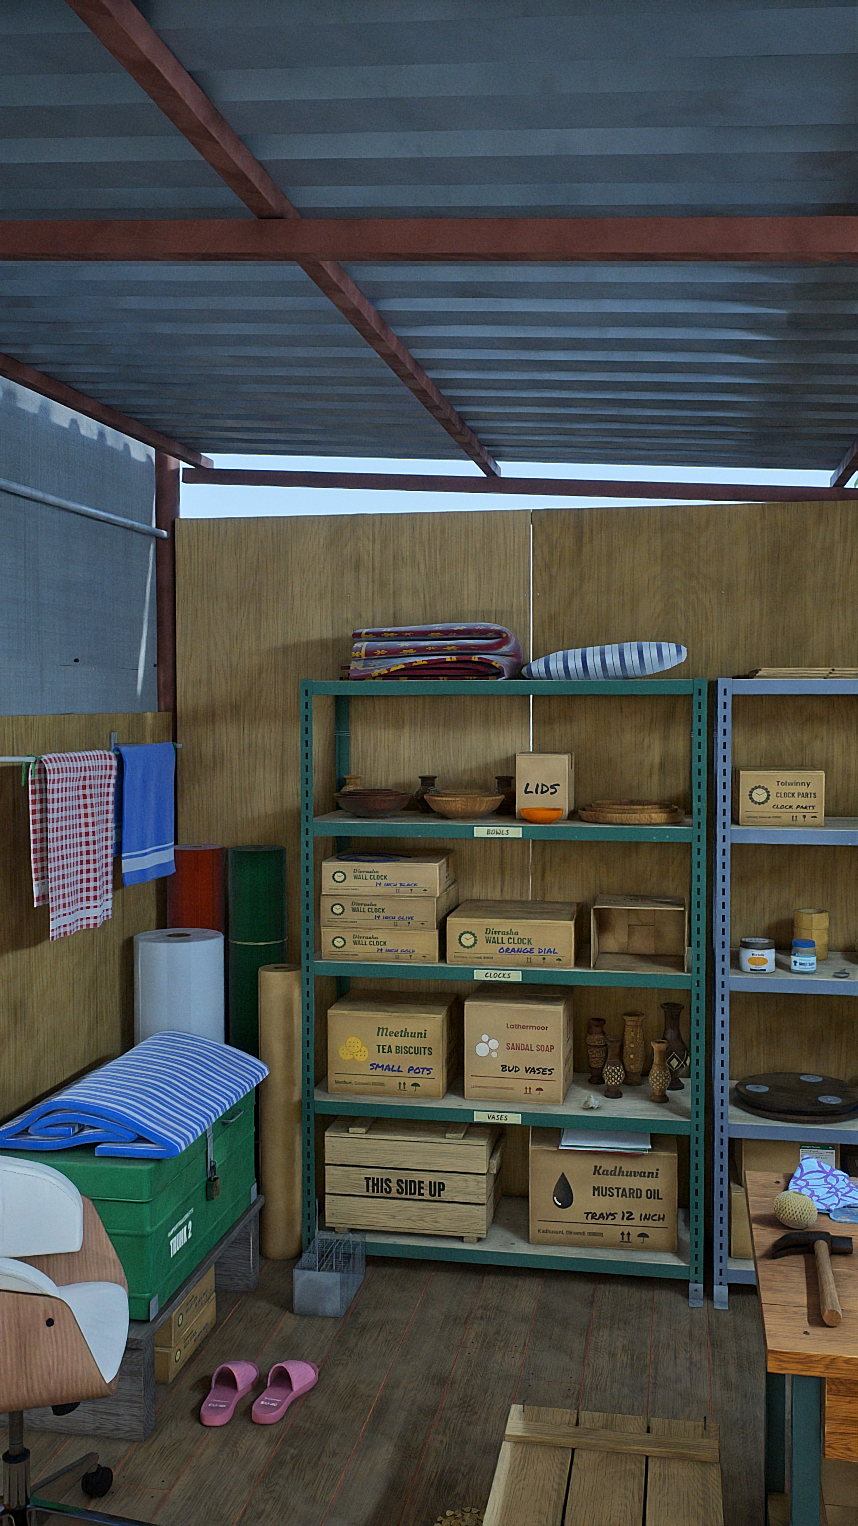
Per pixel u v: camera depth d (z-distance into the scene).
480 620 4.392
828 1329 2.000
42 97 1.775
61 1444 3.133
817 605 4.196
